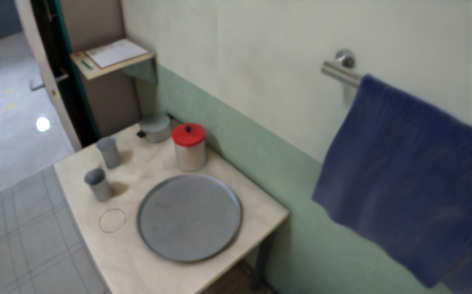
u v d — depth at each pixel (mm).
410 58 351
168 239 684
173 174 877
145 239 676
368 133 379
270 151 731
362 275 659
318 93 522
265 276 1199
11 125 2270
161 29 880
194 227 720
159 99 1176
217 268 632
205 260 647
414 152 330
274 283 1158
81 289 1175
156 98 1200
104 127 1350
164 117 1022
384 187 395
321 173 495
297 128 613
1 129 2211
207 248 672
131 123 1475
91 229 685
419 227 366
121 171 872
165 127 979
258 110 690
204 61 772
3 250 1251
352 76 366
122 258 629
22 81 3099
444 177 305
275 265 1053
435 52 317
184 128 831
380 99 340
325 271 791
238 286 1284
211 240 691
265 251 921
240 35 609
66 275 1220
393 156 369
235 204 788
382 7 346
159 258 641
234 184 856
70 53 1016
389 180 383
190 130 831
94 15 1004
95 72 847
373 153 382
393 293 590
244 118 752
